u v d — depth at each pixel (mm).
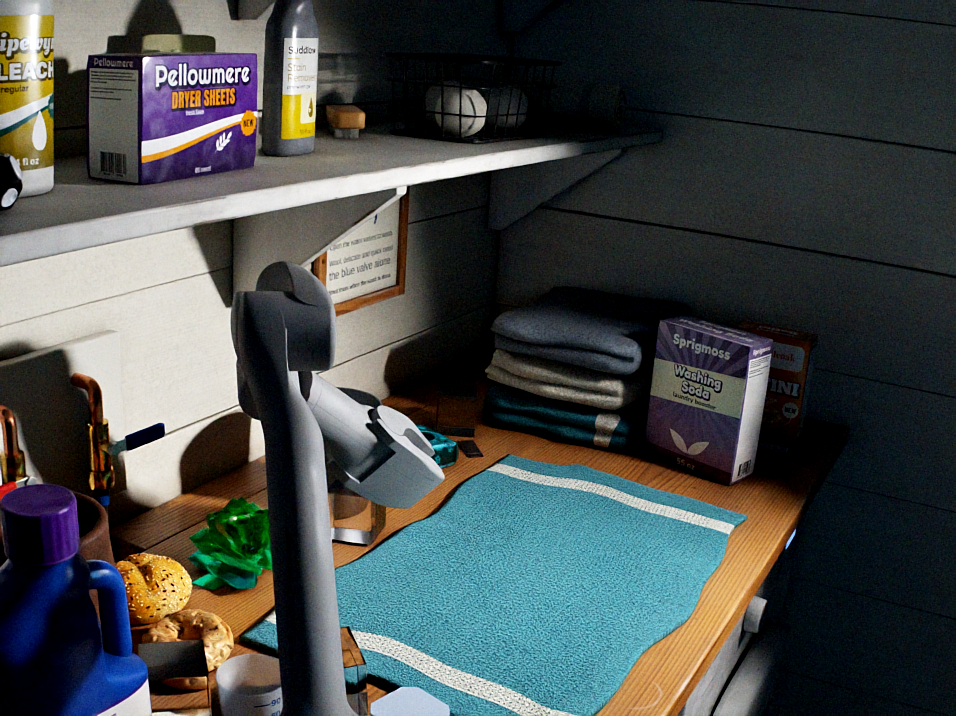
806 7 1641
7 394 1052
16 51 786
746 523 1383
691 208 1820
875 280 1692
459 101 1355
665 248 1860
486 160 1273
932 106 1582
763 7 1675
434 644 1056
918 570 1763
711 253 1821
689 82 1768
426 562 1223
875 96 1623
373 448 1162
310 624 719
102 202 825
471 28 1772
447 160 1195
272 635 1046
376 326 1704
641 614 1138
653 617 1130
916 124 1601
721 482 1504
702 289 1844
